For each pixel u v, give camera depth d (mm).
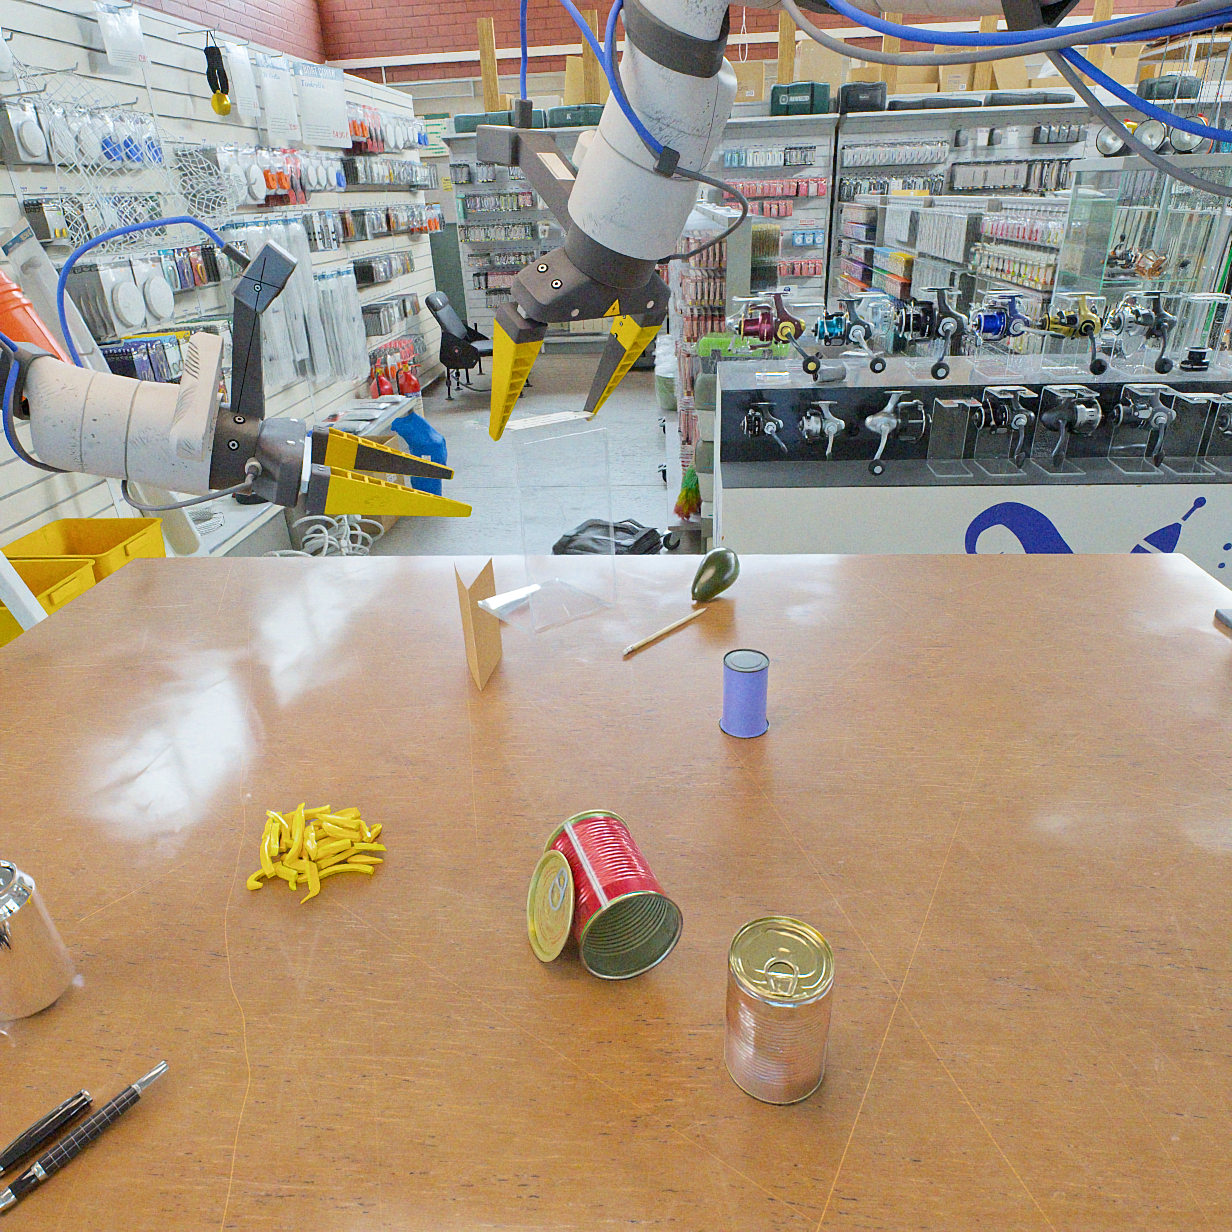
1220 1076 594
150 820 899
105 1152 579
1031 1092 591
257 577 1481
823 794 892
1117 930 714
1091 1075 600
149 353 3059
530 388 7066
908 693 1060
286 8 8345
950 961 694
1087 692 1045
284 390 4674
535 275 544
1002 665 1111
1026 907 742
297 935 748
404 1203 542
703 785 914
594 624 1266
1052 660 1117
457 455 5313
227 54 3861
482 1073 623
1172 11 274
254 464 567
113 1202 548
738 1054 590
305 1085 619
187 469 563
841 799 884
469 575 1449
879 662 1131
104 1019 676
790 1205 532
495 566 1480
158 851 854
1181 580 1317
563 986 689
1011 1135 565
